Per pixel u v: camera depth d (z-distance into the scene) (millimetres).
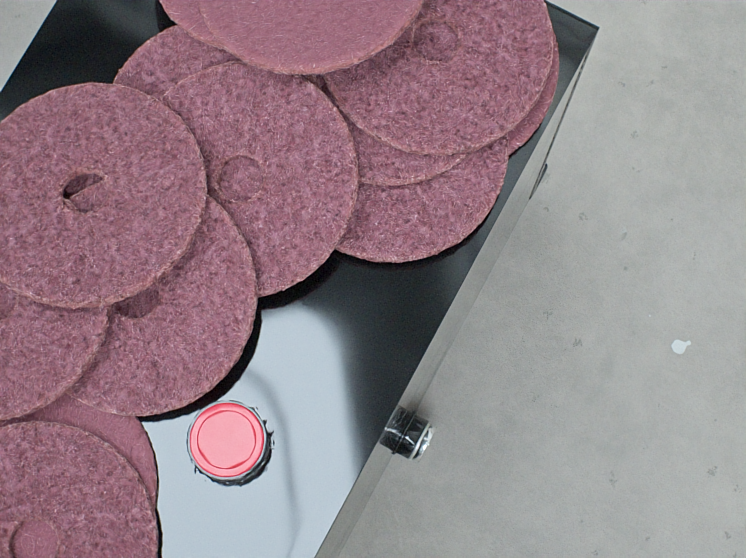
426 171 755
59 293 718
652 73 1143
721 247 1116
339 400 750
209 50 765
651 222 1120
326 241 739
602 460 1085
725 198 1124
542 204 1123
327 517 738
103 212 732
